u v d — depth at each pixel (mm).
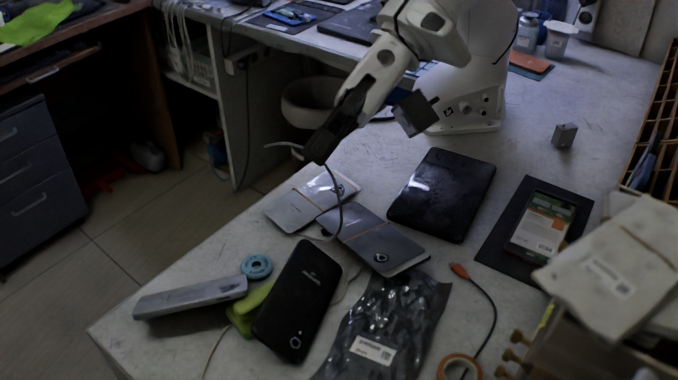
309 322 577
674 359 371
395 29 569
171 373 535
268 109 1880
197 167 2073
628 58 1217
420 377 534
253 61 1672
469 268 661
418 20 550
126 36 1775
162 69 1845
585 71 1144
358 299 622
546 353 406
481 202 759
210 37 1517
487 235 710
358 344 541
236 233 716
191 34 1861
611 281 362
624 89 1075
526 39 1188
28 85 1491
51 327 1419
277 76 1845
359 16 1364
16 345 1356
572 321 371
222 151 1987
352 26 1304
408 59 560
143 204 1886
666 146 699
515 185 800
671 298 362
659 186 661
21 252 1572
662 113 853
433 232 705
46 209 1601
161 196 1925
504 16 818
